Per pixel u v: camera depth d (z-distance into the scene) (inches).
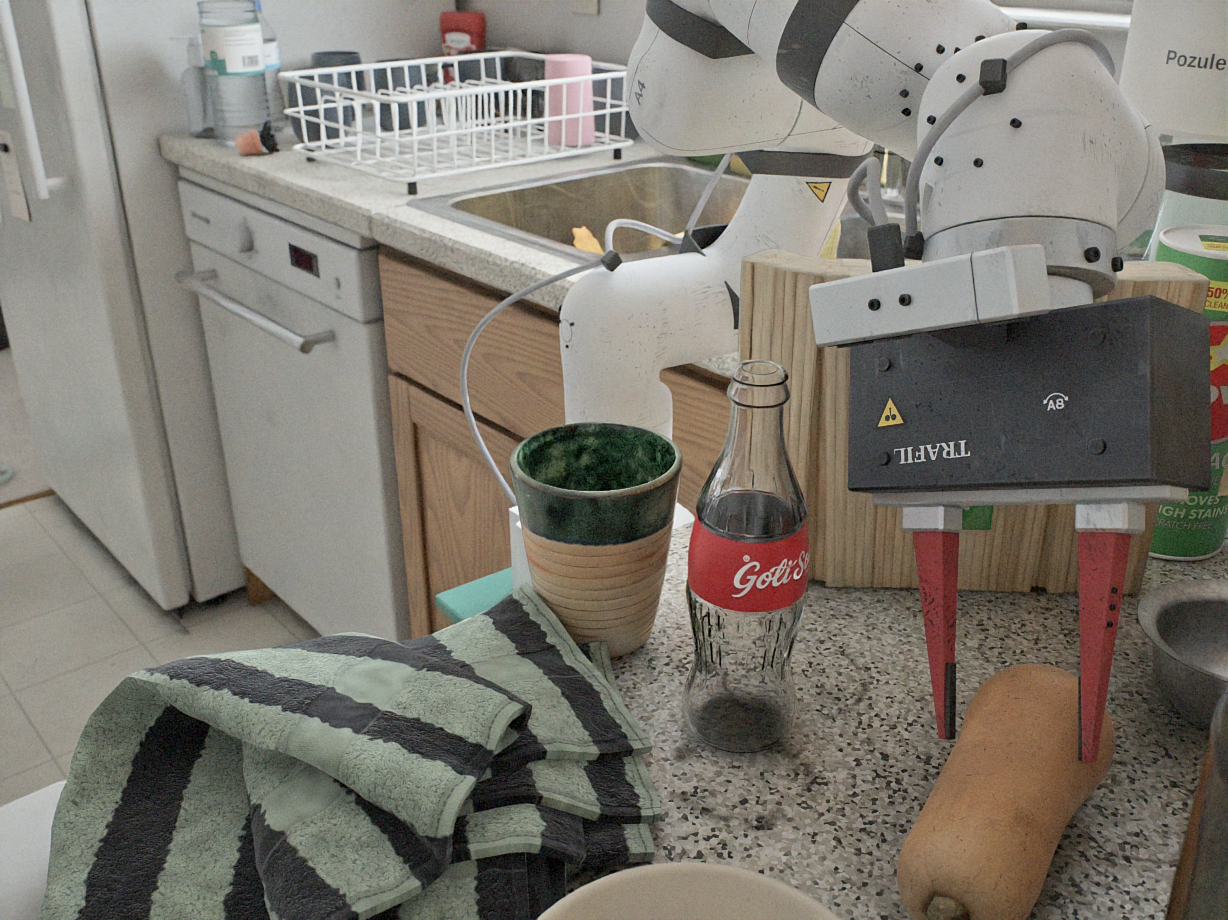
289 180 62.77
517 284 48.49
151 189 76.16
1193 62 27.31
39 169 72.66
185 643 86.06
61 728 77.22
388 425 64.70
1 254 94.67
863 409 20.20
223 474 86.21
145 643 86.07
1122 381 16.74
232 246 69.74
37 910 17.52
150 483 82.72
